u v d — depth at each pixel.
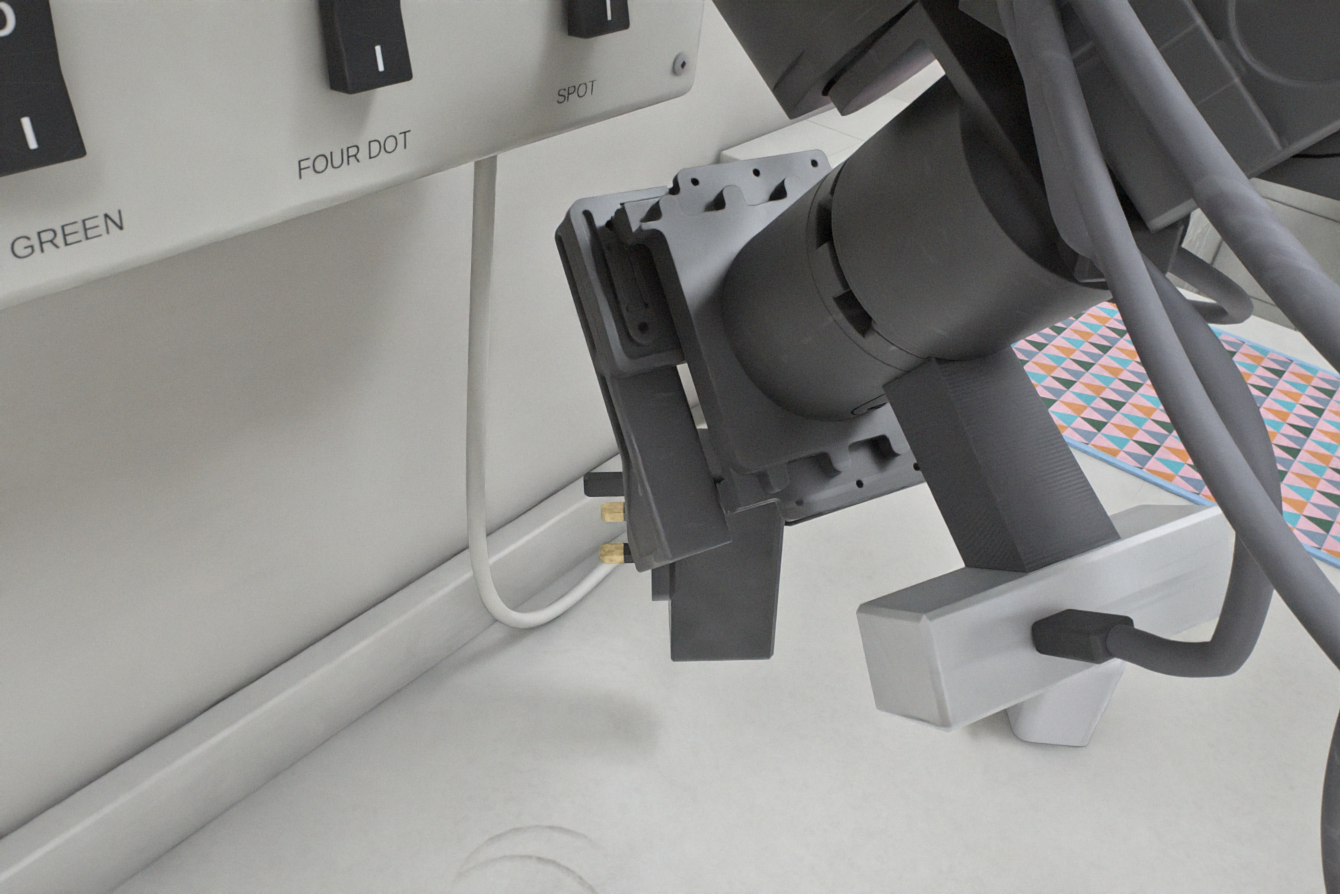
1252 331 0.856
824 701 0.506
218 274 0.339
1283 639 0.575
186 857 0.410
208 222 0.224
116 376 0.326
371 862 0.417
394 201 0.381
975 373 0.265
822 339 0.274
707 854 0.436
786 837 0.446
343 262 0.375
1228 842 0.468
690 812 0.450
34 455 0.317
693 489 0.320
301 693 0.430
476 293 0.366
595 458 0.559
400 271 0.398
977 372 0.265
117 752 0.391
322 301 0.375
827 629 0.543
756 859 0.436
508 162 0.417
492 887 0.414
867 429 0.318
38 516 0.326
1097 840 0.462
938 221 0.226
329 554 0.433
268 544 0.405
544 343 0.484
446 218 0.404
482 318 0.372
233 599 0.403
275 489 0.396
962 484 0.262
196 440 0.359
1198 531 0.265
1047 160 0.186
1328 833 0.262
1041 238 0.218
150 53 0.200
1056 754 0.496
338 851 0.419
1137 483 0.674
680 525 0.316
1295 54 0.172
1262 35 0.173
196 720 0.409
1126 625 0.229
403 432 0.436
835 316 0.266
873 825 0.455
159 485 0.355
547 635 0.519
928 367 0.265
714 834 0.443
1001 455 0.258
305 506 0.411
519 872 0.420
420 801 0.440
